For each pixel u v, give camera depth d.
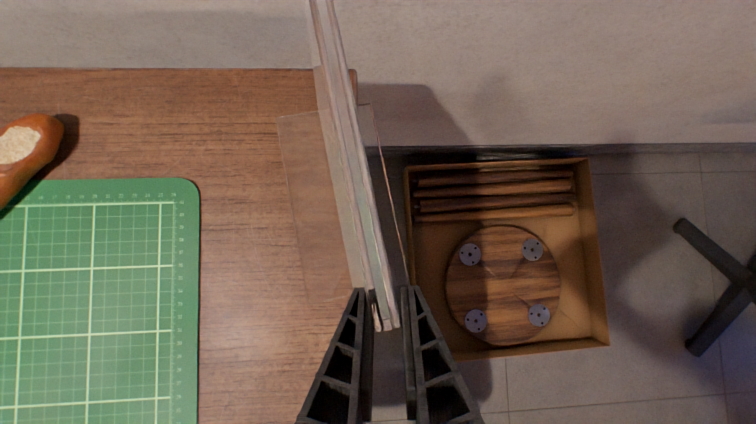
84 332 0.302
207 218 0.321
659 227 1.083
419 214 1.022
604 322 0.975
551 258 1.017
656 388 1.036
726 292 1.081
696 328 1.063
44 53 0.441
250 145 0.330
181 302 0.310
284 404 0.312
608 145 0.985
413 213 1.021
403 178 1.015
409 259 0.993
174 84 0.329
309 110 0.337
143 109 0.325
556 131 0.852
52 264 0.304
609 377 1.028
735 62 0.527
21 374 0.295
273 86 0.337
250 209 0.325
